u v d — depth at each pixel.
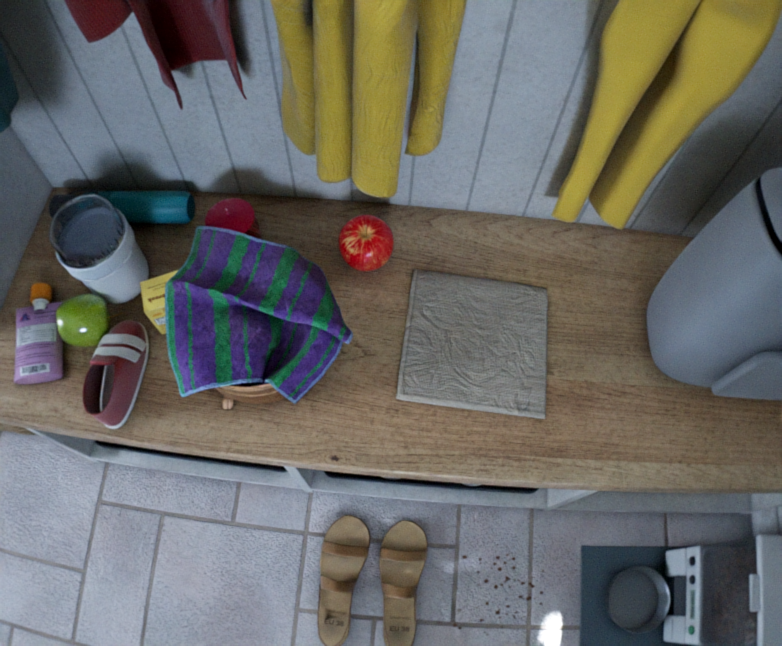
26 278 0.785
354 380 0.725
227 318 0.656
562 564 1.044
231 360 0.631
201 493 1.094
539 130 0.680
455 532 1.073
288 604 1.005
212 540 1.054
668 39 0.449
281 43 0.517
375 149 0.597
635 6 0.425
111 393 0.642
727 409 0.712
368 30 0.461
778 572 0.728
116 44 0.595
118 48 0.601
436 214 0.845
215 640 0.968
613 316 0.773
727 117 0.608
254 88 0.658
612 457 0.684
